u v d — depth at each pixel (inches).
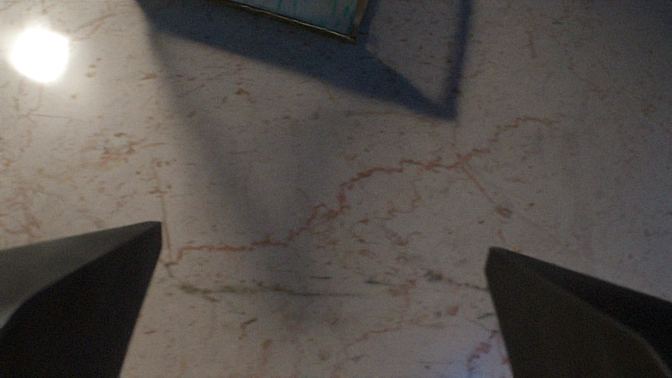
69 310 2.35
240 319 7.99
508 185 10.10
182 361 7.52
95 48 10.07
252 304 8.14
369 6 11.80
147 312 7.77
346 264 8.74
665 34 14.04
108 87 9.65
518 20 12.73
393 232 9.17
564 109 11.44
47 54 9.81
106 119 9.30
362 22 11.39
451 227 9.42
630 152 11.21
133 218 8.47
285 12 10.99
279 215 8.97
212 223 8.68
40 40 9.96
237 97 10.02
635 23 13.92
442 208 9.58
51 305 2.15
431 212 9.50
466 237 9.37
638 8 14.40
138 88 9.75
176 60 10.23
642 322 2.28
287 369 7.74
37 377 1.99
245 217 8.84
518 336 3.42
